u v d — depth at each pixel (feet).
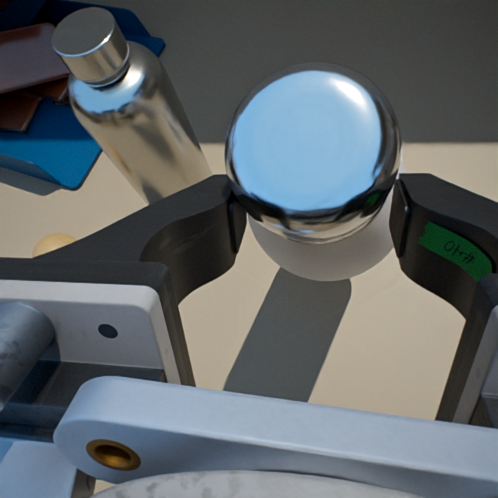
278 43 1.680
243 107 0.315
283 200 0.302
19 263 0.215
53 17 1.931
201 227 0.338
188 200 0.353
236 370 1.206
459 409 0.202
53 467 0.185
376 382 1.129
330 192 0.294
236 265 1.334
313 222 0.302
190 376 0.248
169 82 0.954
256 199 0.310
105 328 0.192
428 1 1.627
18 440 0.198
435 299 1.186
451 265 0.311
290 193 0.300
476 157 1.335
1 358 0.169
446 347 1.132
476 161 1.330
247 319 1.259
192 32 1.793
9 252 1.510
